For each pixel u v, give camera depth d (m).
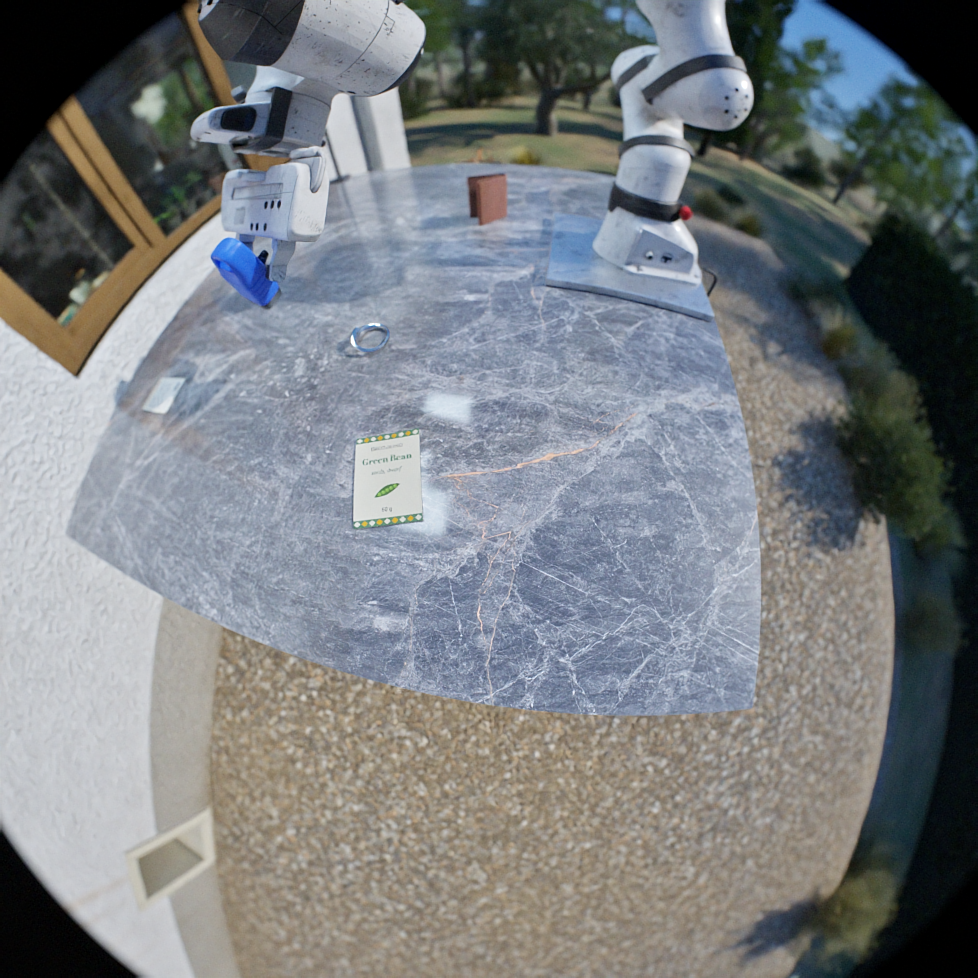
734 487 0.366
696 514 0.354
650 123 0.256
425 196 0.626
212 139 0.109
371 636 0.310
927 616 1.134
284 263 0.232
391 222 0.574
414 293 0.472
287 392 0.409
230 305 0.499
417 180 0.679
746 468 0.375
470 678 0.299
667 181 0.317
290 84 0.099
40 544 0.319
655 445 0.382
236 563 0.329
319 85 0.112
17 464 0.245
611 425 0.389
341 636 0.309
